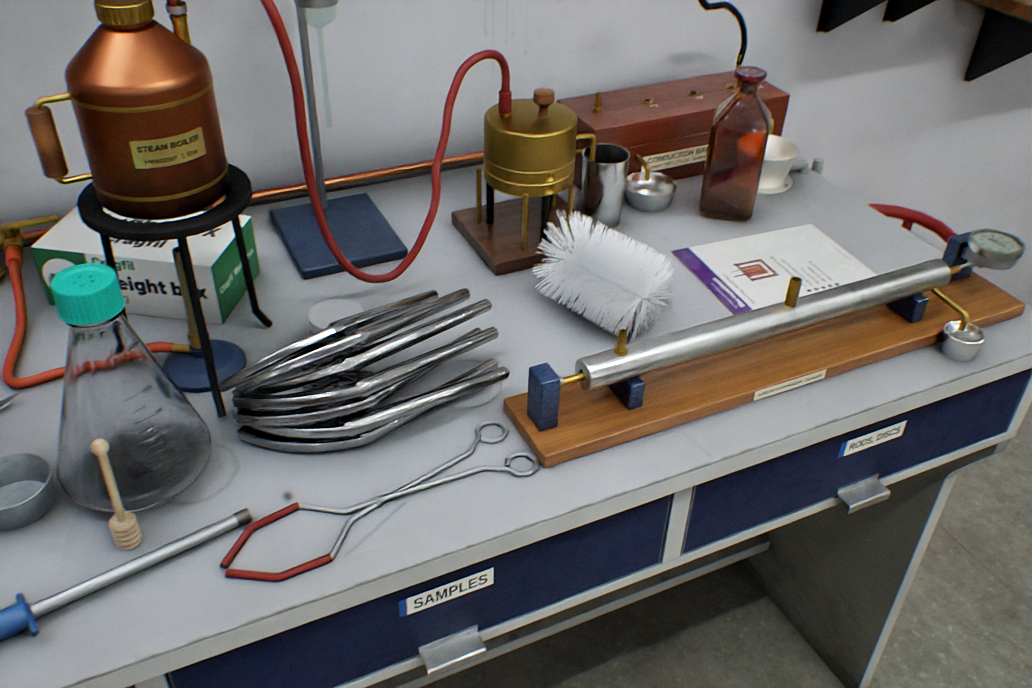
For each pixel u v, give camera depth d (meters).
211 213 0.810
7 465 0.810
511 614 0.894
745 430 0.903
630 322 1.014
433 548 0.774
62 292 0.699
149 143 0.754
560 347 1.003
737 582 1.738
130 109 0.734
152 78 0.734
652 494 0.854
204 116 0.778
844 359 0.973
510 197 1.275
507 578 0.860
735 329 0.917
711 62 1.455
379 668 0.850
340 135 1.251
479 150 1.359
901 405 0.960
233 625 0.709
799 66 1.539
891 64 1.629
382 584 0.757
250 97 1.170
